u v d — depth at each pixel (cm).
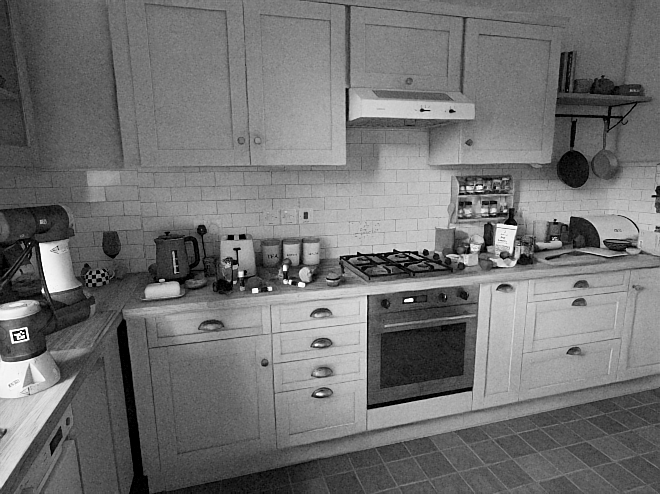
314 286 178.2
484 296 201.1
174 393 167.6
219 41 171.0
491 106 211.9
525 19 206.7
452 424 218.5
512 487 180.0
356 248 239.4
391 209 241.0
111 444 143.9
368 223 238.6
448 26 196.7
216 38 170.4
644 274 229.0
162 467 171.1
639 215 266.8
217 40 170.7
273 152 184.6
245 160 181.9
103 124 192.7
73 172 192.2
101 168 195.0
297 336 177.3
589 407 239.5
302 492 178.7
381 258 223.4
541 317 214.8
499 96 212.1
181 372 166.8
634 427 220.5
